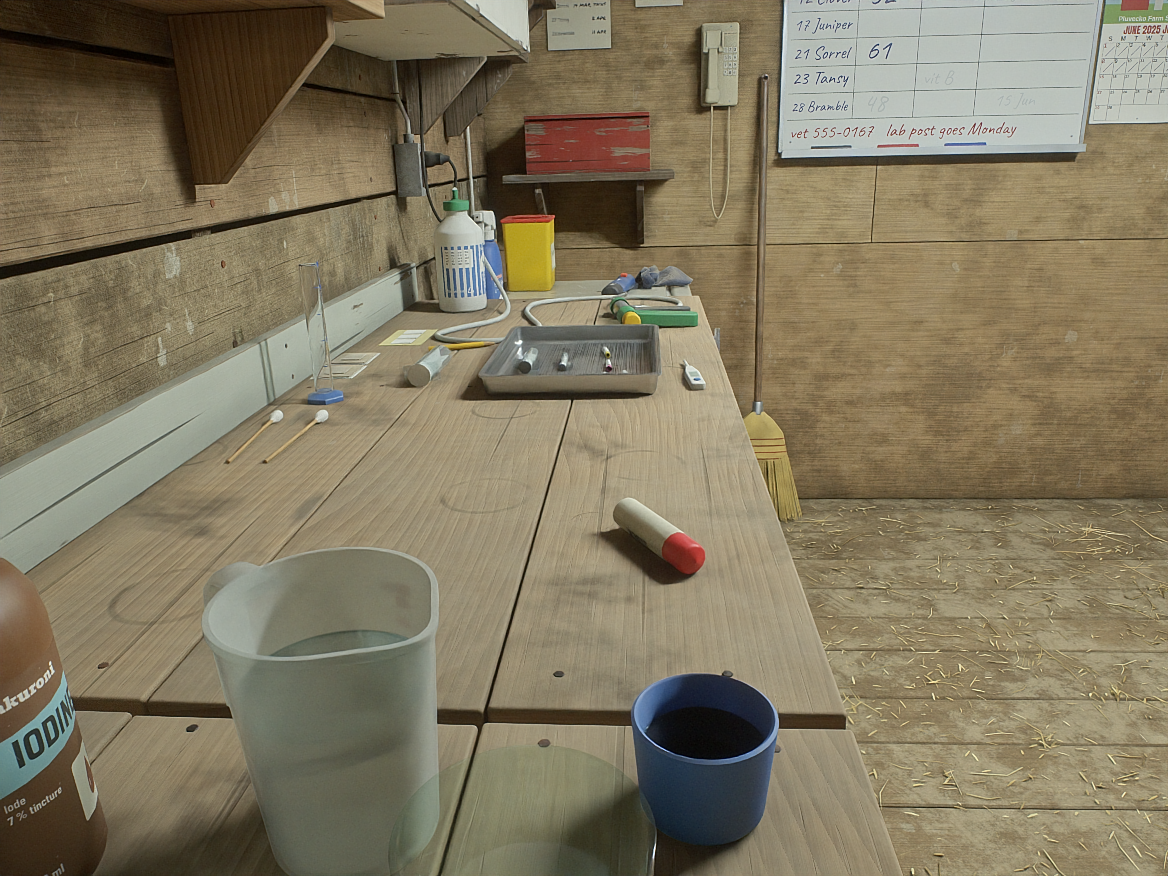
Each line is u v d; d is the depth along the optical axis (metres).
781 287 2.771
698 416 0.971
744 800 0.367
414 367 1.120
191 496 0.787
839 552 2.613
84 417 0.756
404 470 0.835
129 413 0.778
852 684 1.978
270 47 0.872
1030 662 2.034
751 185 2.673
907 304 2.760
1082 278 2.692
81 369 0.752
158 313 0.874
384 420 0.993
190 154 0.914
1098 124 2.540
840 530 2.753
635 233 2.748
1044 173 2.598
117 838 0.389
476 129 2.531
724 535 0.676
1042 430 2.866
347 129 1.433
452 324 1.527
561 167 2.481
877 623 2.223
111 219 0.794
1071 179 2.598
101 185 0.779
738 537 0.672
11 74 0.664
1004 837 1.526
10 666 0.318
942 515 2.844
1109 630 2.151
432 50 1.469
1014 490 2.943
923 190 2.641
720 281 2.779
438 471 0.830
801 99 2.566
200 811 0.405
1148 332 2.732
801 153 2.580
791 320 2.804
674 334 1.391
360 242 1.504
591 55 2.581
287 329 1.127
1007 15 2.449
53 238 0.715
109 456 0.748
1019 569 2.473
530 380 1.056
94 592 0.616
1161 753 1.716
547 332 1.335
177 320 0.911
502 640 0.544
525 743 0.446
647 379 1.045
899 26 2.480
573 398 1.081
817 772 0.419
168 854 0.380
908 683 1.974
